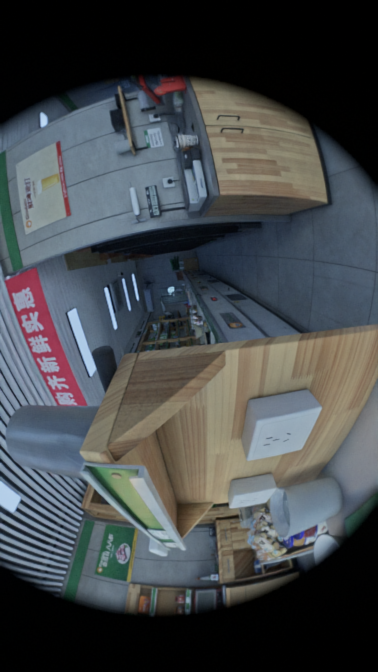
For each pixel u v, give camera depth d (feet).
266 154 2.063
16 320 5.684
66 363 6.256
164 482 0.833
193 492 1.087
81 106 6.779
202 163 2.595
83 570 4.375
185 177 3.064
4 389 4.957
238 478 0.970
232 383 0.640
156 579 4.111
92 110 2.851
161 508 0.390
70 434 0.413
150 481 0.335
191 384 0.482
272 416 0.560
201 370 0.511
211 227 6.070
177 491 1.088
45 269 7.398
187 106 1.981
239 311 6.786
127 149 3.574
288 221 4.142
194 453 0.847
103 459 0.323
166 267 29.191
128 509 0.448
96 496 7.473
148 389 0.476
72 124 3.073
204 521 6.019
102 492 0.347
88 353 10.583
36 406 0.526
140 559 4.986
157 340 20.994
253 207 3.376
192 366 0.537
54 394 7.043
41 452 0.404
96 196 4.256
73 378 6.531
